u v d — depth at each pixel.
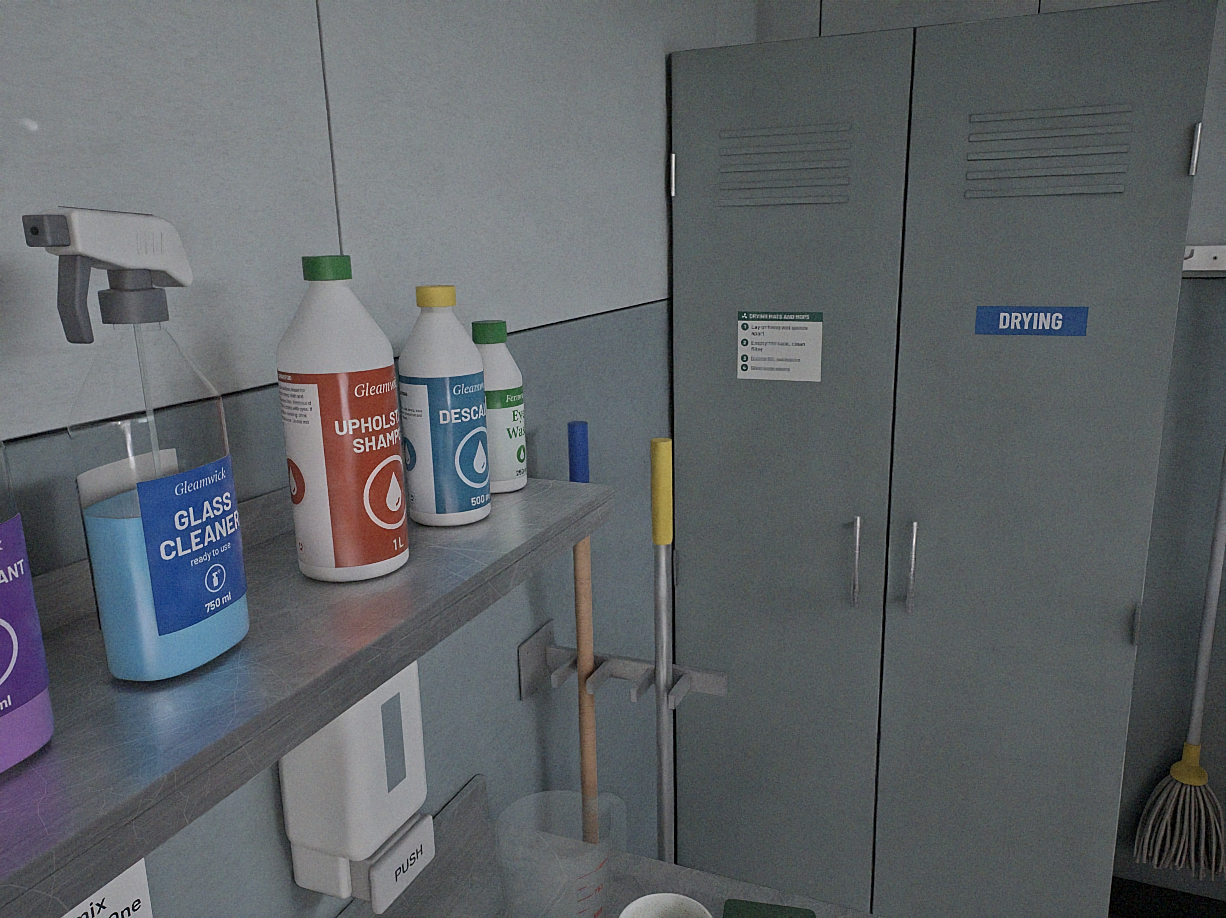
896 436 1.623
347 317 0.687
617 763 1.668
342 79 0.879
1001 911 1.750
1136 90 1.382
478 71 1.090
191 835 0.778
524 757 1.328
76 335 0.511
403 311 0.990
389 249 0.960
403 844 0.884
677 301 1.718
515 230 1.195
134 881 0.724
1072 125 1.421
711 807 1.939
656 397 1.716
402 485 0.739
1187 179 1.383
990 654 1.648
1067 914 1.704
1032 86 1.429
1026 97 1.435
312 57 0.841
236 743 0.511
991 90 1.451
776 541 1.751
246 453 0.801
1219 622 2.068
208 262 0.750
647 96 1.570
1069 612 1.582
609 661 1.311
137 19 0.678
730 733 1.882
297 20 0.821
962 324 1.542
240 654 0.600
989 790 1.706
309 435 0.688
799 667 1.792
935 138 1.495
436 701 1.105
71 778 0.468
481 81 1.097
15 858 0.410
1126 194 1.415
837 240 1.586
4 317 0.605
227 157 0.760
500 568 0.765
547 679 1.378
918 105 1.493
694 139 1.639
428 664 1.083
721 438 1.746
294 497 0.713
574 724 1.481
